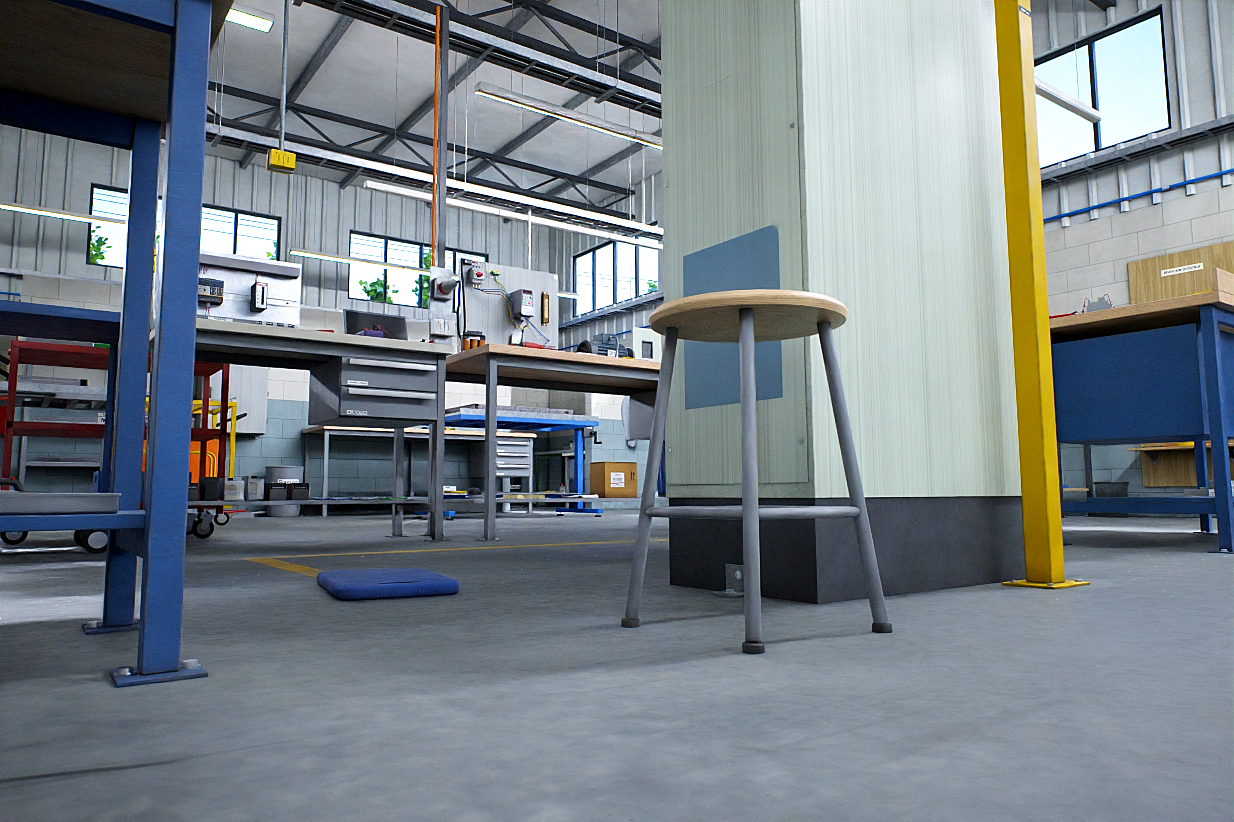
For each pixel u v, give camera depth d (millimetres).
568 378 4745
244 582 2035
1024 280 1953
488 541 3772
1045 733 730
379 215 13269
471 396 10008
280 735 735
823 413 1638
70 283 7729
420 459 9563
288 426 8747
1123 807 558
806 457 1622
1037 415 1910
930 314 1879
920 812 551
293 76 9653
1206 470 4240
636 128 11068
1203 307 2953
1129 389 3173
